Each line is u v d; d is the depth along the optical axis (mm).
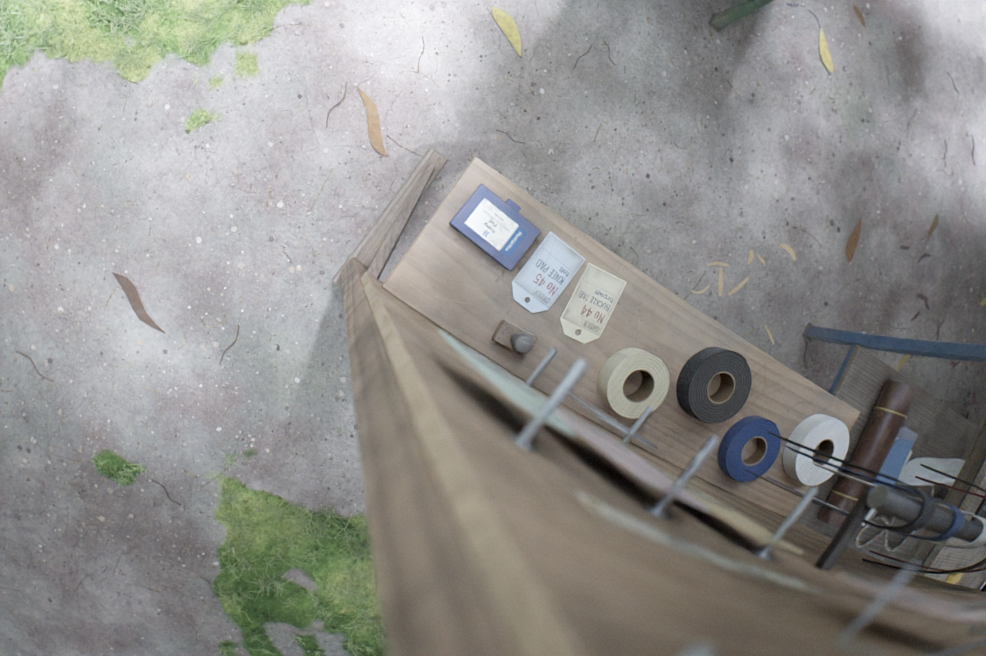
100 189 1376
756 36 1692
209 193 1406
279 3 1576
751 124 1601
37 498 1090
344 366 1308
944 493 1025
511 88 1568
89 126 1422
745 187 1541
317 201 1429
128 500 1130
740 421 779
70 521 1083
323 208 1425
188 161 1425
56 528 1068
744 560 244
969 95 1723
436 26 1600
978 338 1427
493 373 371
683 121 1585
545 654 87
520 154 1515
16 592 963
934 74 1730
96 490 1126
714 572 193
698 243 1480
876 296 1462
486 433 278
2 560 997
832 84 1671
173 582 1062
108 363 1243
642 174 1527
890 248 1515
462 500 177
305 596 1091
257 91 1499
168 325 1293
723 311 1424
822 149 1599
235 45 1529
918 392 1144
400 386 346
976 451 696
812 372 1378
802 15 1735
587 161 1525
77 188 1370
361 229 1418
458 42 1593
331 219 1419
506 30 1610
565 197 1490
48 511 1082
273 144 1461
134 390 1230
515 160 1509
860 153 1607
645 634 100
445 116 1528
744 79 1643
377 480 253
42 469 1122
